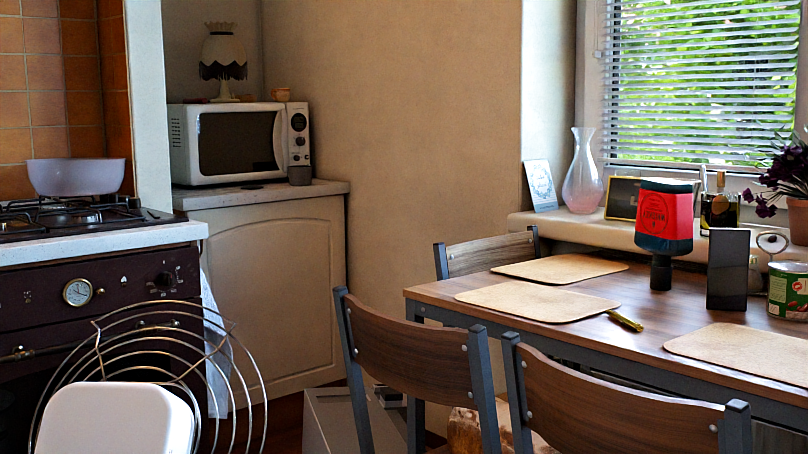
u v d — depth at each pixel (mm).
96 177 2362
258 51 3211
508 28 2223
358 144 2800
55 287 1760
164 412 888
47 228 1809
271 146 2855
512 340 1153
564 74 2327
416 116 2554
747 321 1457
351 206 2871
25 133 2221
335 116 2886
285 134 2813
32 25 2203
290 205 2723
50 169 2275
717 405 920
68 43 2270
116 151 2316
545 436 1136
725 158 1986
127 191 2286
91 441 881
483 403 1220
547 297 1634
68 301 1775
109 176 2379
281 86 3135
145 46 2220
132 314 1879
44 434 889
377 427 2159
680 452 953
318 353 2868
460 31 2365
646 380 1293
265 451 2659
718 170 1923
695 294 1656
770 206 1789
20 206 2180
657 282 1687
